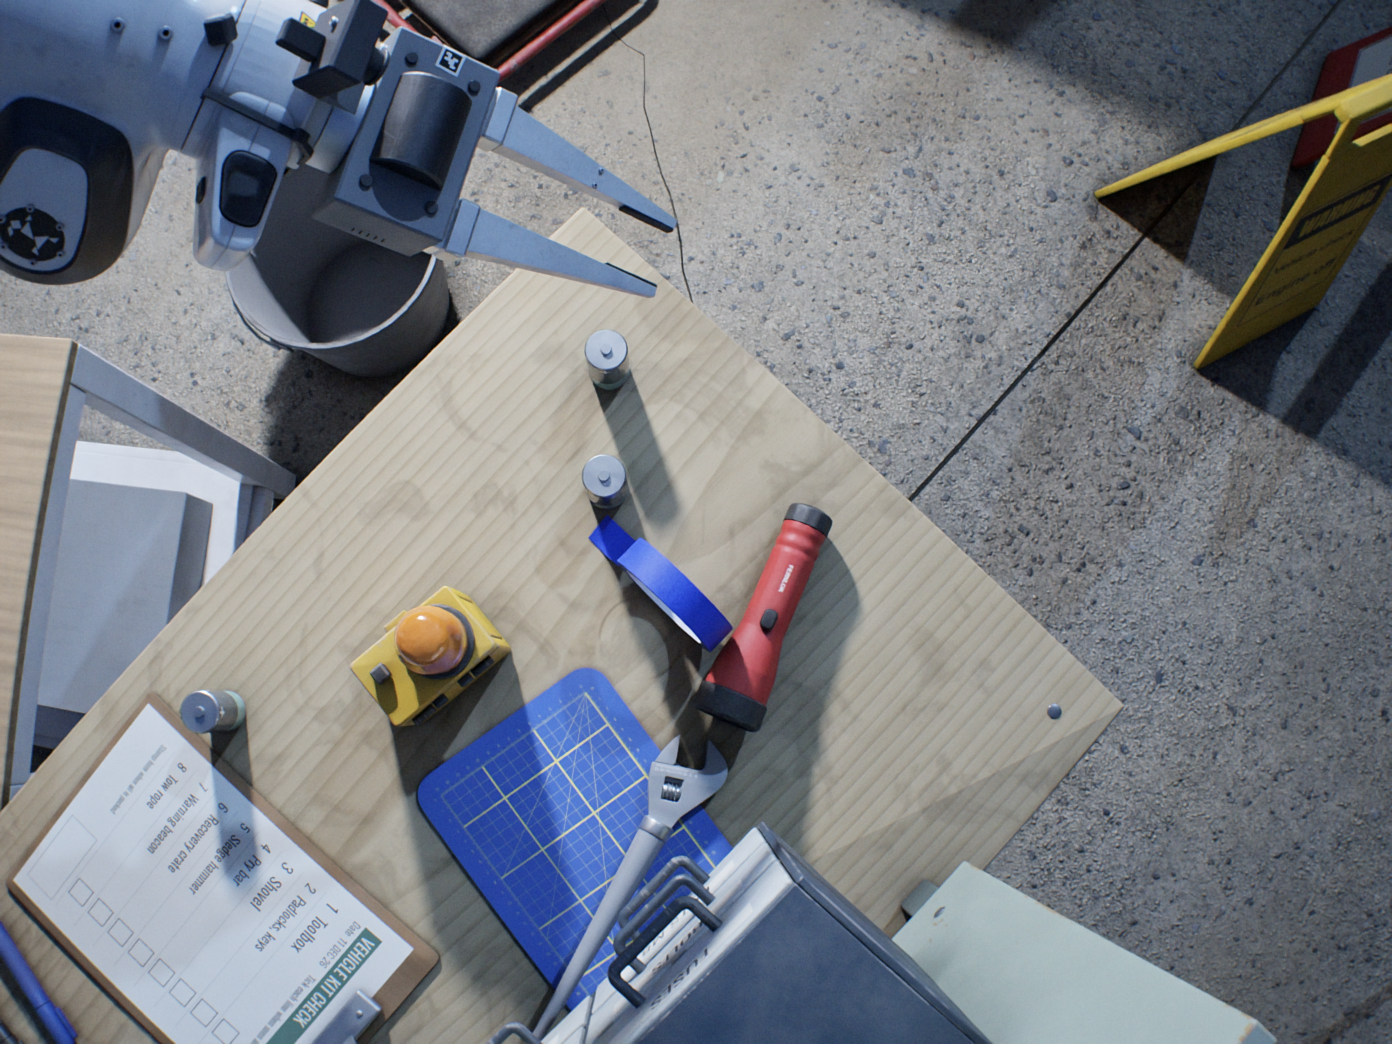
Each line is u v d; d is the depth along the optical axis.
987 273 1.779
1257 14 1.871
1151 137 1.823
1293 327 1.769
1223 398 1.747
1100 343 1.761
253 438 1.733
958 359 1.755
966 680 0.884
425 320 1.609
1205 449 1.733
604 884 0.855
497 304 0.934
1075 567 1.702
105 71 0.422
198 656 0.886
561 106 1.824
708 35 1.847
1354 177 1.349
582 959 0.810
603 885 0.855
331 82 0.423
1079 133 1.822
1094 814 1.641
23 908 0.849
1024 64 1.843
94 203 0.457
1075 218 1.796
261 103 0.449
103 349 1.757
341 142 0.489
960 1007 0.572
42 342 0.990
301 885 0.852
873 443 1.733
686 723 0.879
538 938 0.848
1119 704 0.881
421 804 0.865
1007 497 1.720
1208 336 1.765
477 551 0.900
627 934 0.612
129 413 1.132
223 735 0.875
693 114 1.822
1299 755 1.653
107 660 1.427
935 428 1.737
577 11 1.758
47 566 0.993
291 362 1.753
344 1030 0.825
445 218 0.513
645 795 0.867
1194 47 1.856
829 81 1.834
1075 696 0.882
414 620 0.741
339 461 0.912
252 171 0.456
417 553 0.900
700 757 0.875
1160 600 1.694
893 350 1.757
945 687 0.884
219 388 1.746
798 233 1.788
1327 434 1.739
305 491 0.908
